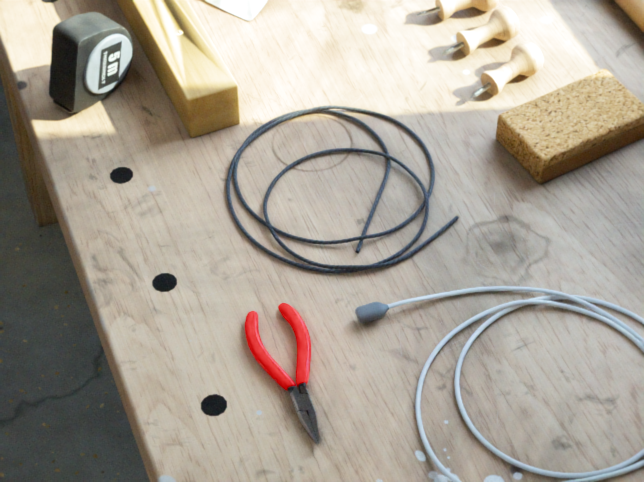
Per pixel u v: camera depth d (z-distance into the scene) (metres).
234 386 1.052
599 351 1.072
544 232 1.149
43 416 2.101
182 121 1.227
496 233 1.148
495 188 1.180
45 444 2.069
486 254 1.134
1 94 2.546
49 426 2.089
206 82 1.198
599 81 1.221
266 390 1.049
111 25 1.213
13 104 2.143
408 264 1.127
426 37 1.302
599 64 1.278
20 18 1.320
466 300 1.104
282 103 1.246
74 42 1.187
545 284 1.114
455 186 1.182
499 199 1.172
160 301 1.103
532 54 1.247
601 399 1.044
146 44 1.268
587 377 1.056
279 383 1.047
